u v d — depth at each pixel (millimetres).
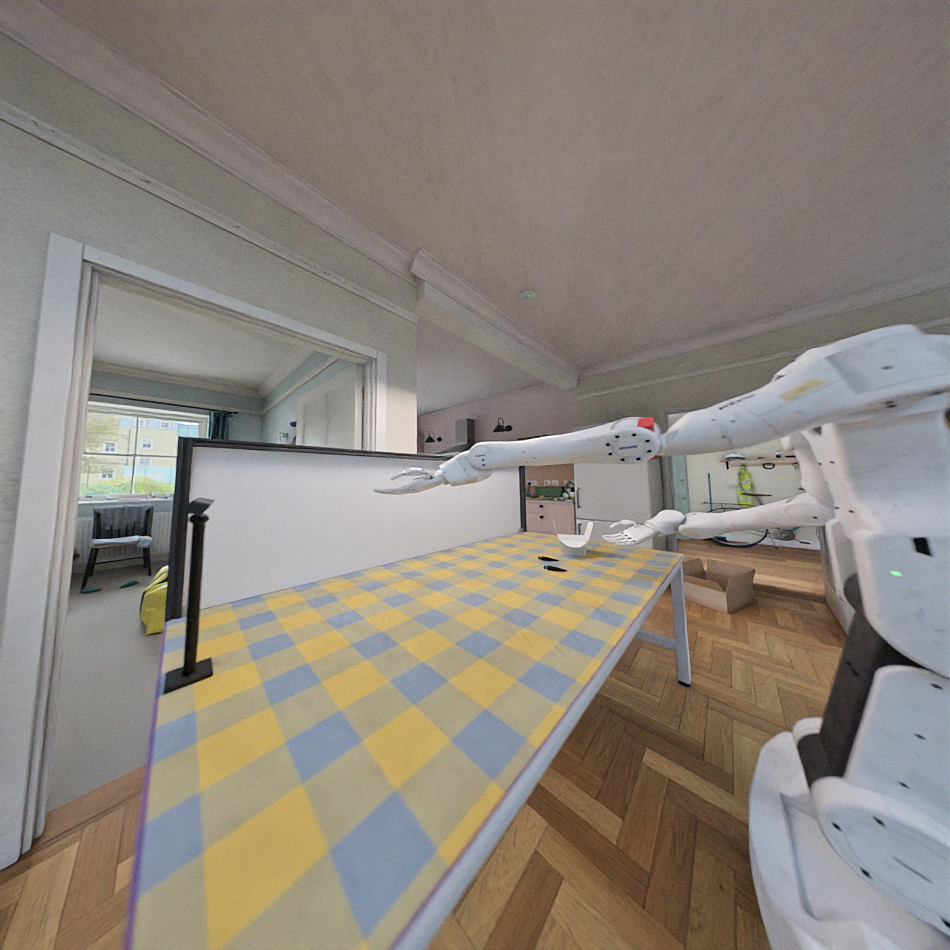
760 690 1176
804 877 467
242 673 498
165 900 228
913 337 295
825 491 651
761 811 546
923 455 398
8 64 734
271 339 2462
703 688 1189
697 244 1496
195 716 407
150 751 355
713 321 2232
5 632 669
